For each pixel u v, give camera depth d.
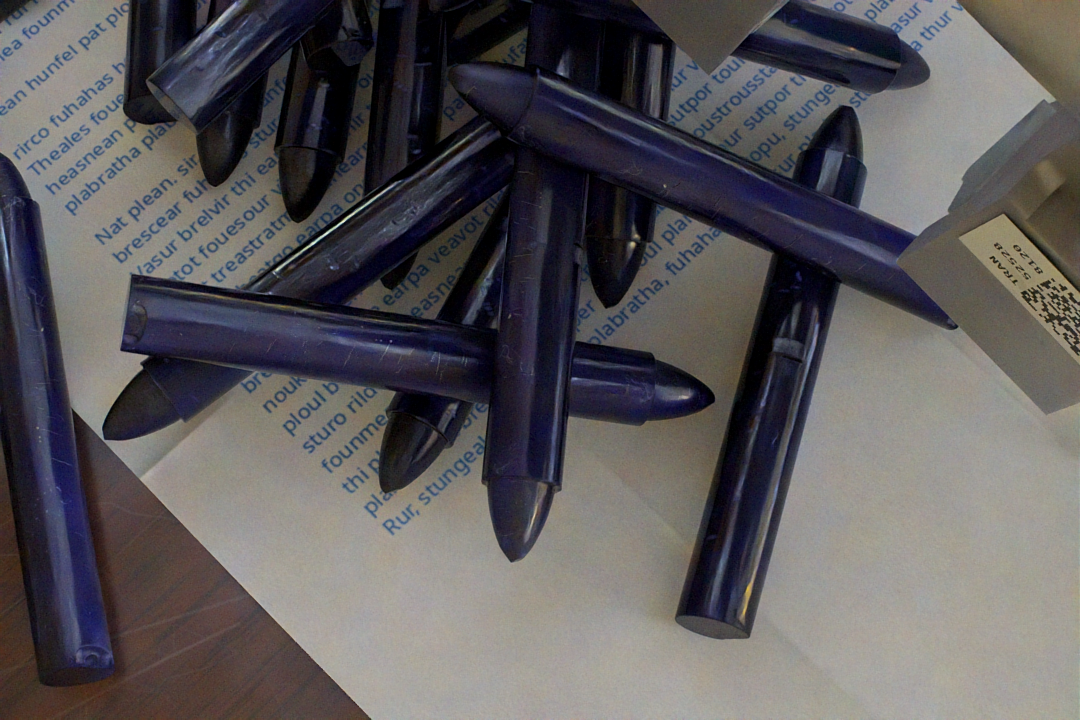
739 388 0.338
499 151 0.339
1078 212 0.233
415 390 0.328
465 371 0.326
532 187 0.325
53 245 0.360
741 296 0.352
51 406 0.338
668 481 0.342
